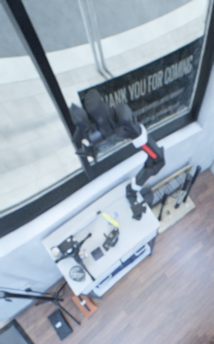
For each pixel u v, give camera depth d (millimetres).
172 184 1804
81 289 1022
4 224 873
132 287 1801
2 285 1055
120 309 1752
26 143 1607
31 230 928
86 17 1591
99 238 1073
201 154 1674
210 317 2014
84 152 661
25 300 1384
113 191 1117
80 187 1009
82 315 1643
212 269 2064
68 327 1569
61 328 1534
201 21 2303
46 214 955
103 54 1794
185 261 1980
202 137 1411
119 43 1952
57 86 606
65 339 1581
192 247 2015
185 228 2009
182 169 1576
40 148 1635
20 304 1375
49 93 636
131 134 632
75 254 881
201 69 1024
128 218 1133
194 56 920
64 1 1937
